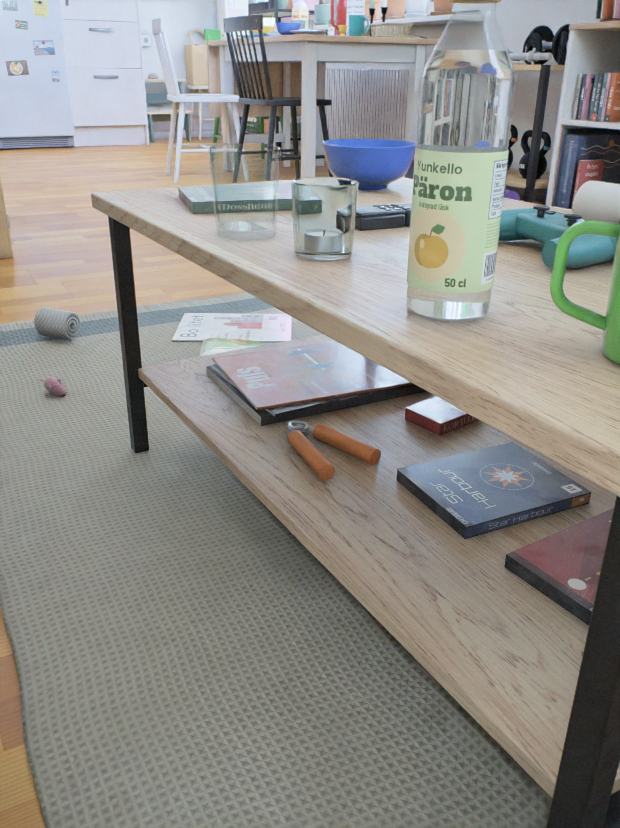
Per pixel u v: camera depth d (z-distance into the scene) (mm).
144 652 830
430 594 693
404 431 1004
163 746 715
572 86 3085
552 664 612
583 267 716
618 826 507
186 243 809
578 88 3072
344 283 652
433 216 524
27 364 1627
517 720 559
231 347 1564
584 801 463
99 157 5382
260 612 894
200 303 2052
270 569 971
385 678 800
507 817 652
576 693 449
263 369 1142
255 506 1110
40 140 5871
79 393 1486
